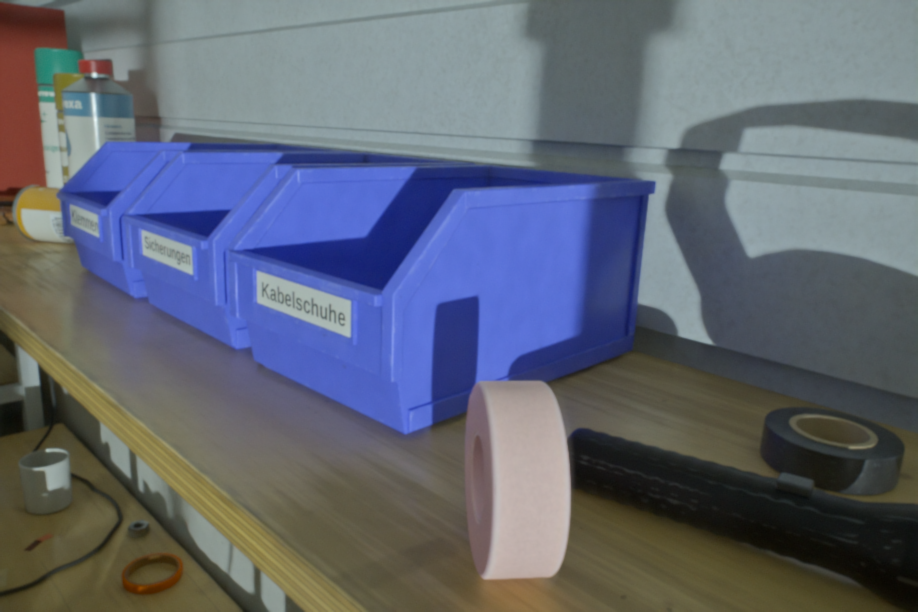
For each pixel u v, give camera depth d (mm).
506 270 396
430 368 368
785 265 445
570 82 542
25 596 1090
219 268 461
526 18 563
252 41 866
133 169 721
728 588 256
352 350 363
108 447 1526
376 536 279
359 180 486
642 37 493
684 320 501
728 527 274
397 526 286
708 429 393
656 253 509
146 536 1256
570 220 431
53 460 1359
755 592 254
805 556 259
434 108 653
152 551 1214
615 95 515
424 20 646
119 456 1479
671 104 485
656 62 489
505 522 224
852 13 399
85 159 906
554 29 545
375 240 509
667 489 286
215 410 390
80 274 692
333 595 248
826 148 419
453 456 348
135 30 1157
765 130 442
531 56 565
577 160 555
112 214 579
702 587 256
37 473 1283
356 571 257
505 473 225
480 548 248
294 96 817
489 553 230
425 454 349
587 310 465
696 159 488
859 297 417
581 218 439
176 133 1059
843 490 327
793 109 429
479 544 250
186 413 384
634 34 498
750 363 489
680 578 261
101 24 1260
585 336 469
